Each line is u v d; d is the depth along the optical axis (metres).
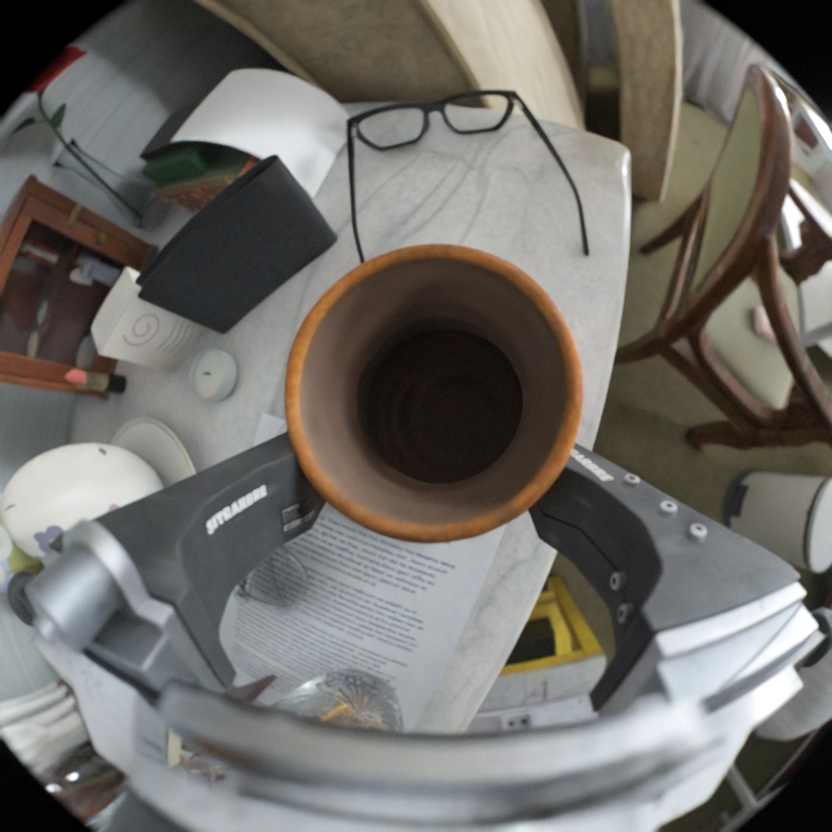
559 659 0.525
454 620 0.208
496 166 0.218
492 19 0.168
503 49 0.201
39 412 0.251
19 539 0.105
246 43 0.253
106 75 0.110
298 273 0.239
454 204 0.222
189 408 0.251
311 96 0.191
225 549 0.072
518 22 0.217
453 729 0.202
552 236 0.209
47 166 0.129
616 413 0.939
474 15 0.144
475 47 0.175
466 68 0.187
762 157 0.155
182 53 0.181
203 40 0.188
